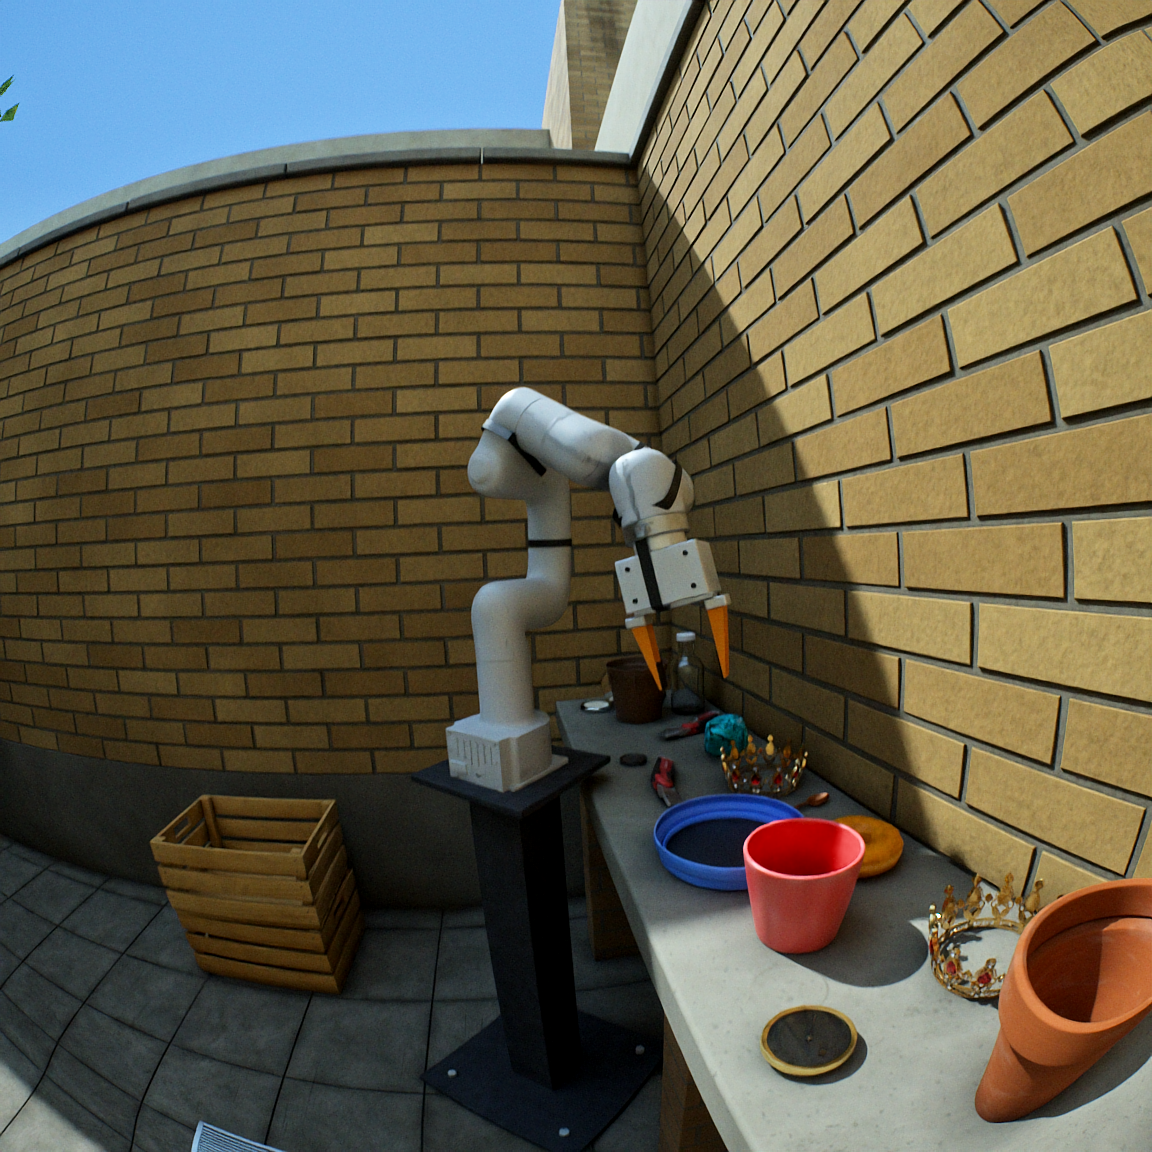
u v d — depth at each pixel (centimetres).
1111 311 27.7
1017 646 40.5
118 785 121.1
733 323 98.0
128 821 120.8
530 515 87.1
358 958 109.6
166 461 128.6
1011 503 41.2
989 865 40.1
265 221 133.9
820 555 75.1
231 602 130.7
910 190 47.8
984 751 43.7
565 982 76.3
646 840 61.2
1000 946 29.9
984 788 42.8
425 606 139.1
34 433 119.5
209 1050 61.9
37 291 118.3
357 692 135.5
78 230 120.5
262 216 133.8
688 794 73.4
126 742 122.8
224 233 131.7
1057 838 32.5
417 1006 94.3
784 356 81.4
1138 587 27.8
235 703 129.6
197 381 130.5
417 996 97.9
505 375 144.2
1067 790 32.6
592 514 146.8
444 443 141.2
